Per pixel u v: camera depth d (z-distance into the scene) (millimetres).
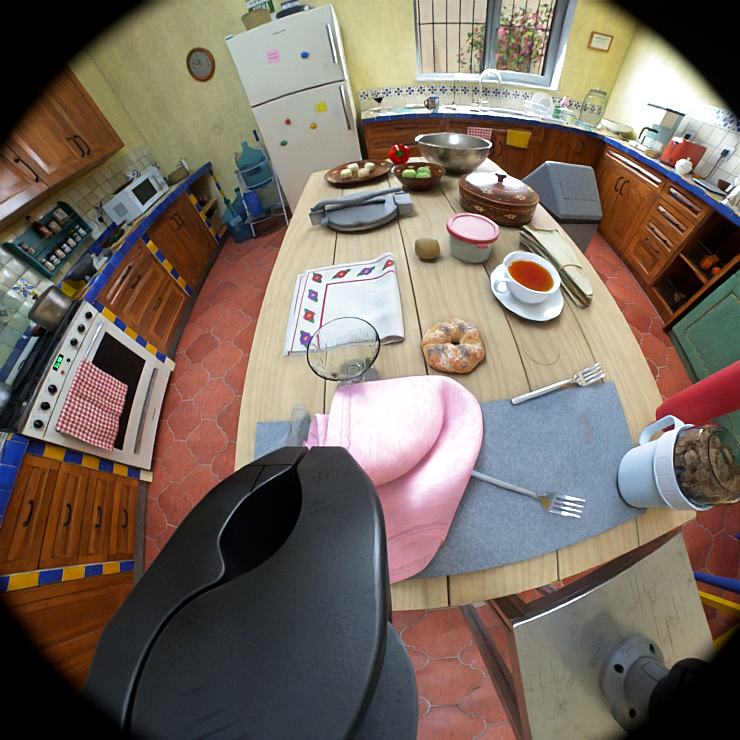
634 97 853
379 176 685
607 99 1065
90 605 512
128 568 788
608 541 212
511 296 402
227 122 1422
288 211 2372
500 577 229
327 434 177
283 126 1214
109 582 650
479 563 240
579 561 212
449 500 238
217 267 2093
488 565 237
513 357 360
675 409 200
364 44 1004
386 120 1300
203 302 1869
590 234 940
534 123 1172
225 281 1945
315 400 373
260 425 361
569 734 101
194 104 1171
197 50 800
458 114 1222
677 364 1034
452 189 622
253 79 859
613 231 1445
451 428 305
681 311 967
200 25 671
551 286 350
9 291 567
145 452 1169
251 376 408
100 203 1050
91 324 854
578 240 978
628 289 1367
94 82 658
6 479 368
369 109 1460
